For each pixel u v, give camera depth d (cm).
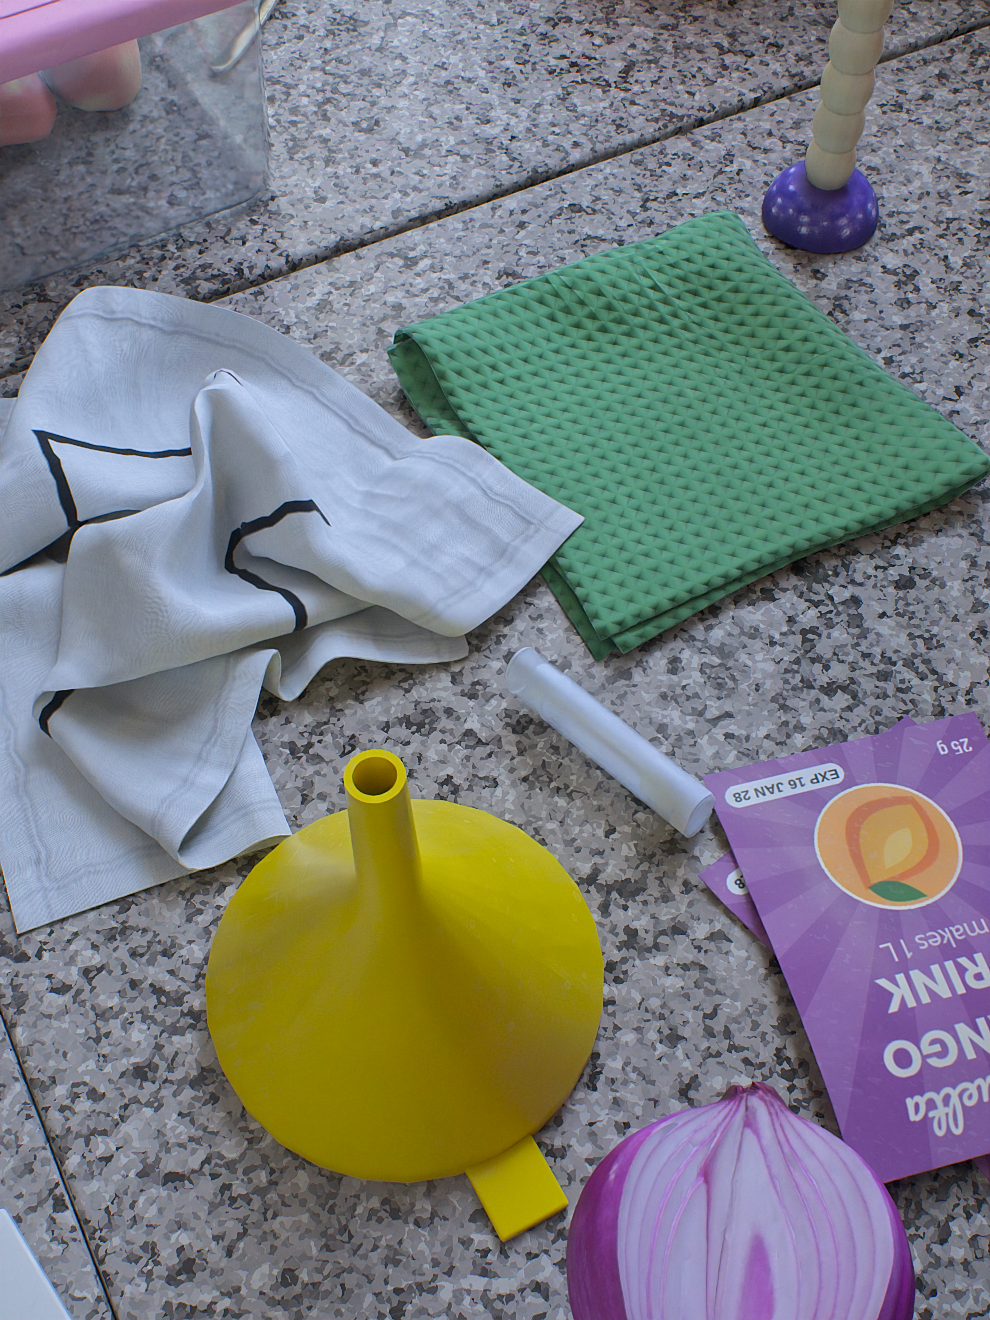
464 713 43.6
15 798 42.0
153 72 61.4
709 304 51.4
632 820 41.5
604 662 44.5
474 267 54.3
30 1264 34.5
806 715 43.3
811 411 49.2
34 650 44.6
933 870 39.6
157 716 43.2
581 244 55.0
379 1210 35.7
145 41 62.7
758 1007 38.4
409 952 33.9
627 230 55.4
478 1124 35.4
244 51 61.6
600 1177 30.9
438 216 56.5
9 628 44.5
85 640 42.9
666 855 40.9
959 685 43.8
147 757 42.1
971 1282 34.5
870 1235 29.8
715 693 43.8
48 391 46.6
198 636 41.6
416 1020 34.3
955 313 52.6
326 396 50.4
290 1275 34.8
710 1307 30.3
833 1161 31.3
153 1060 37.8
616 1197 30.0
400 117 59.4
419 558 45.0
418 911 33.7
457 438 47.9
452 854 35.8
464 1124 35.3
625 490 47.4
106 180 57.5
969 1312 34.1
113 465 46.4
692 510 46.8
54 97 57.9
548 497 46.9
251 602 42.9
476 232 55.4
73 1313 34.4
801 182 54.1
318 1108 35.3
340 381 50.4
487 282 53.9
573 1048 36.6
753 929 39.4
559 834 41.3
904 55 61.4
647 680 44.1
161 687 43.6
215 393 44.0
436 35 62.5
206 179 57.4
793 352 50.2
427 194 56.7
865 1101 36.2
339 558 43.4
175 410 50.2
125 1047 38.0
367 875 32.5
